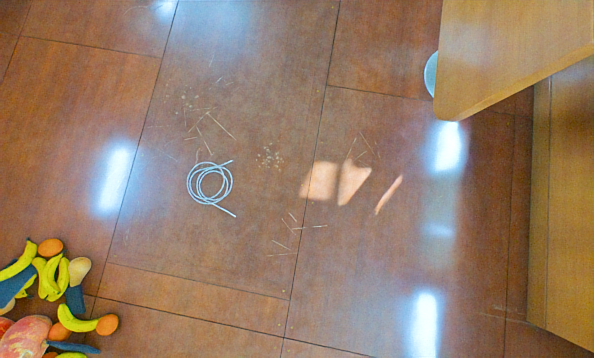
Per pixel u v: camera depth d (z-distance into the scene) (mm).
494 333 835
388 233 893
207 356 846
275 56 1012
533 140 927
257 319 860
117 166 957
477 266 868
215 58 1017
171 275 890
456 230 889
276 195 925
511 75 335
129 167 955
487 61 387
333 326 851
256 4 1051
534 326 835
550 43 287
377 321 849
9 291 834
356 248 888
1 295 822
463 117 444
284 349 843
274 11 1044
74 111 997
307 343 844
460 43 469
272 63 1007
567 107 832
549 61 284
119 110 993
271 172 938
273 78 997
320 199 918
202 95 994
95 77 1018
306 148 949
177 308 872
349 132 955
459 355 827
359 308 857
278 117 971
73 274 845
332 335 846
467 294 855
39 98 1010
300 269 882
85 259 877
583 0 259
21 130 990
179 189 937
